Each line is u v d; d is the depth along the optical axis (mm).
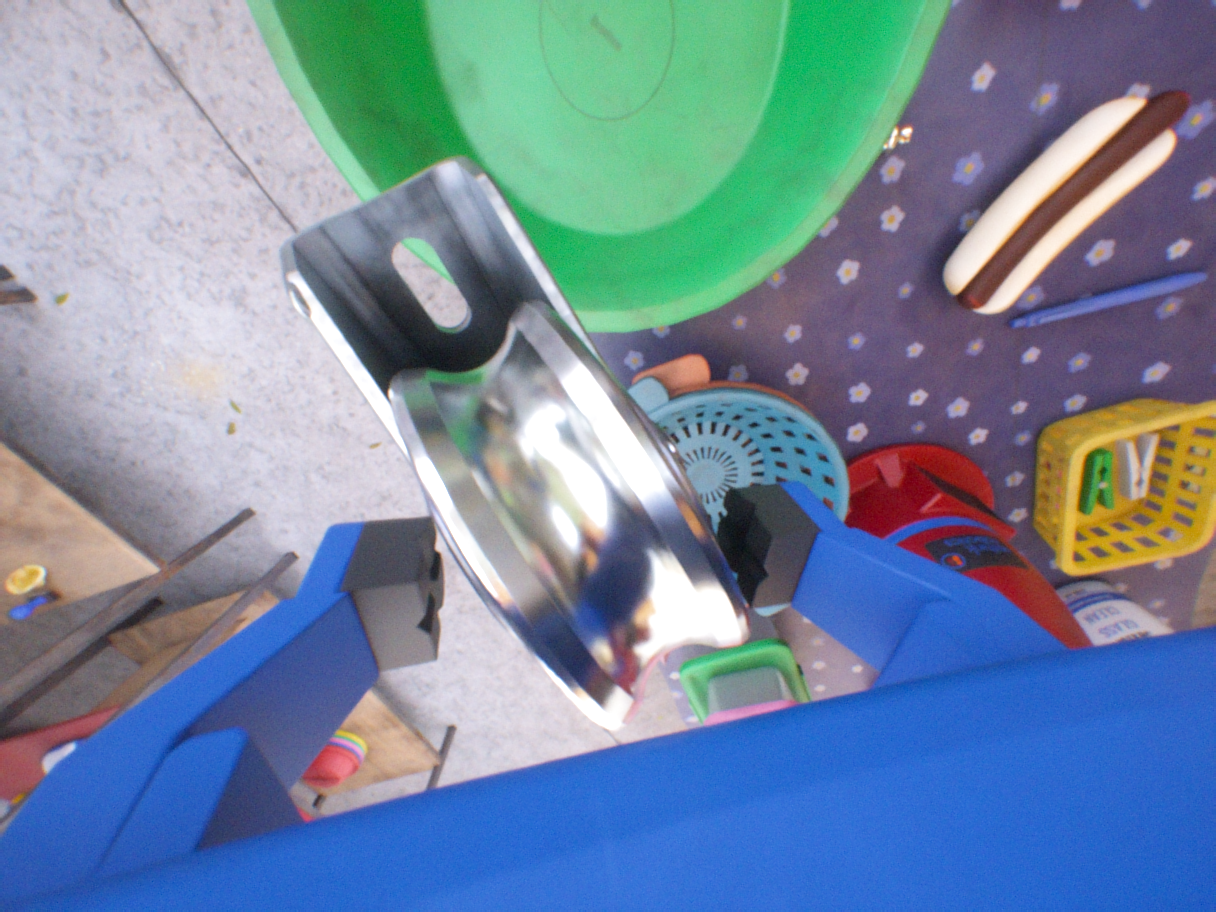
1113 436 410
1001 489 501
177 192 1033
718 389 350
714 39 275
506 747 2053
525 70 282
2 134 992
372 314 96
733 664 534
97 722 1094
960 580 67
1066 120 348
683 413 405
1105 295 398
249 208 1043
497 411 68
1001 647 57
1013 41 327
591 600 63
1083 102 344
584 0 268
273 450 1338
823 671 647
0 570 1163
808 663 640
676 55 278
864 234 382
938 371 438
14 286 1133
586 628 62
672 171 306
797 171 262
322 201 1034
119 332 1180
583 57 279
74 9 898
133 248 1088
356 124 237
